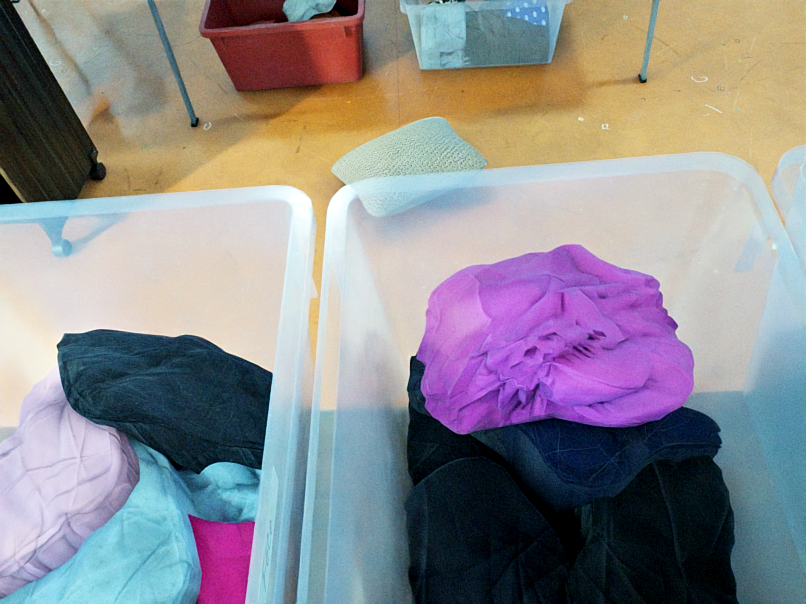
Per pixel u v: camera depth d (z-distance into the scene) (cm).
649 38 232.5
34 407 69.1
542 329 53.4
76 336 74.0
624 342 55.6
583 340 53.0
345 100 256.0
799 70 239.0
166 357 74.0
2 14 195.9
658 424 60.9
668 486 61.8
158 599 61.8
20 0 322.4
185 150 248.8
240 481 79.2
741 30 255.0
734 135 224.3
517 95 247.4
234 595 67.4
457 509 65.5
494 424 62.1
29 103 206.7
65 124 224.1
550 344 51.8
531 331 54.3
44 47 297.4
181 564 63.9
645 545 59.5
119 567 62.3
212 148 247.9
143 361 71.9
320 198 227.5
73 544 64.6
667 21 262.9
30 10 316.3
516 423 61.0
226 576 67.6
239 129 252.6
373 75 263.0
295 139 246.1
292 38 244.9
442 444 72.7
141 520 64.5
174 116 260.9
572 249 64.6
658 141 226.4
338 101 256.1
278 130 250.0
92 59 288.6
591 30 264.9
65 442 64.1
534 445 62.1
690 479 62.2
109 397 64.4
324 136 245.5
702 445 61.7
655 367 54.1
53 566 66.2
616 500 60.4
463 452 71.4
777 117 227.0
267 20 275.0
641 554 58.5
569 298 56.4
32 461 63.9
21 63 203.4
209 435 73.5
